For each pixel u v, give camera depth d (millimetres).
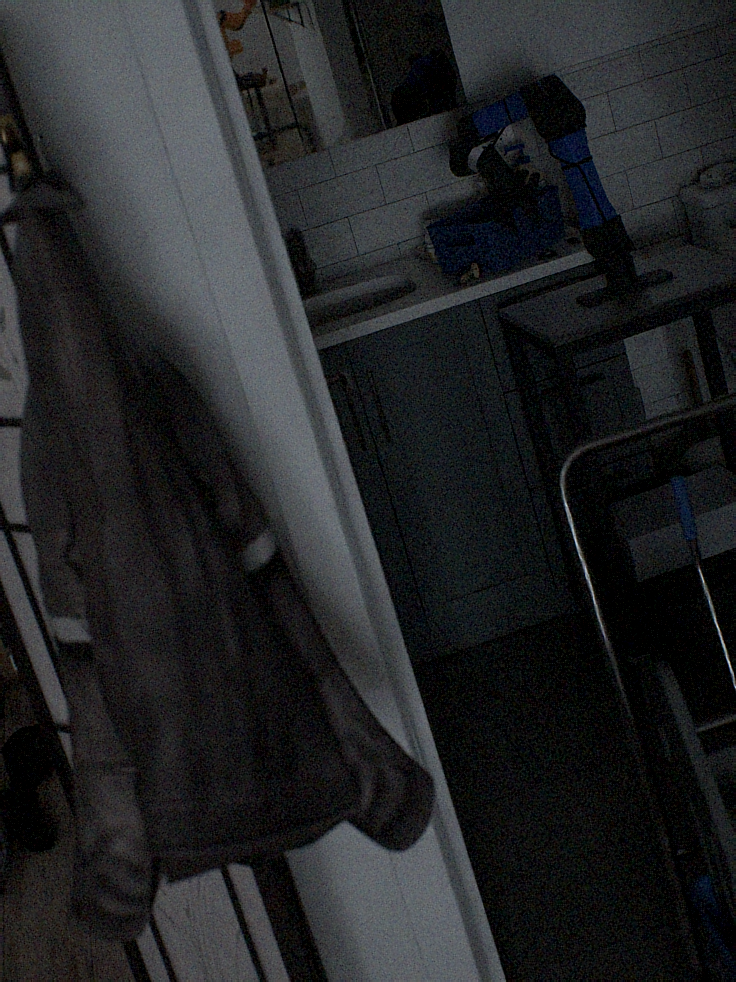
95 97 2212
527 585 4325
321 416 2506
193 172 2241
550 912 3286
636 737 2481
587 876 3360
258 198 2407
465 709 4123
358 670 2466
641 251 4671
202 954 2757
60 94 2203
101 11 2185
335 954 2601
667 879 3279
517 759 3842
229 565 1808
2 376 2440
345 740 1988
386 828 2006
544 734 3911
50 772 4439
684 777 2464
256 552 1958
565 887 3347
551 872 3406
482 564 4298
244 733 1783
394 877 2583
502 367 4162
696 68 4563
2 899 3912
